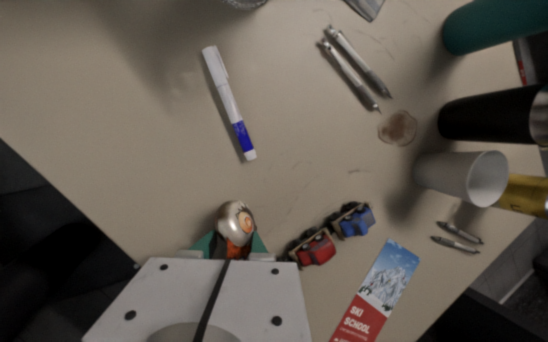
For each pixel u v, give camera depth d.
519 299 1.928
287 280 0.180
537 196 0.365
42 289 0.597
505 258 1.791
